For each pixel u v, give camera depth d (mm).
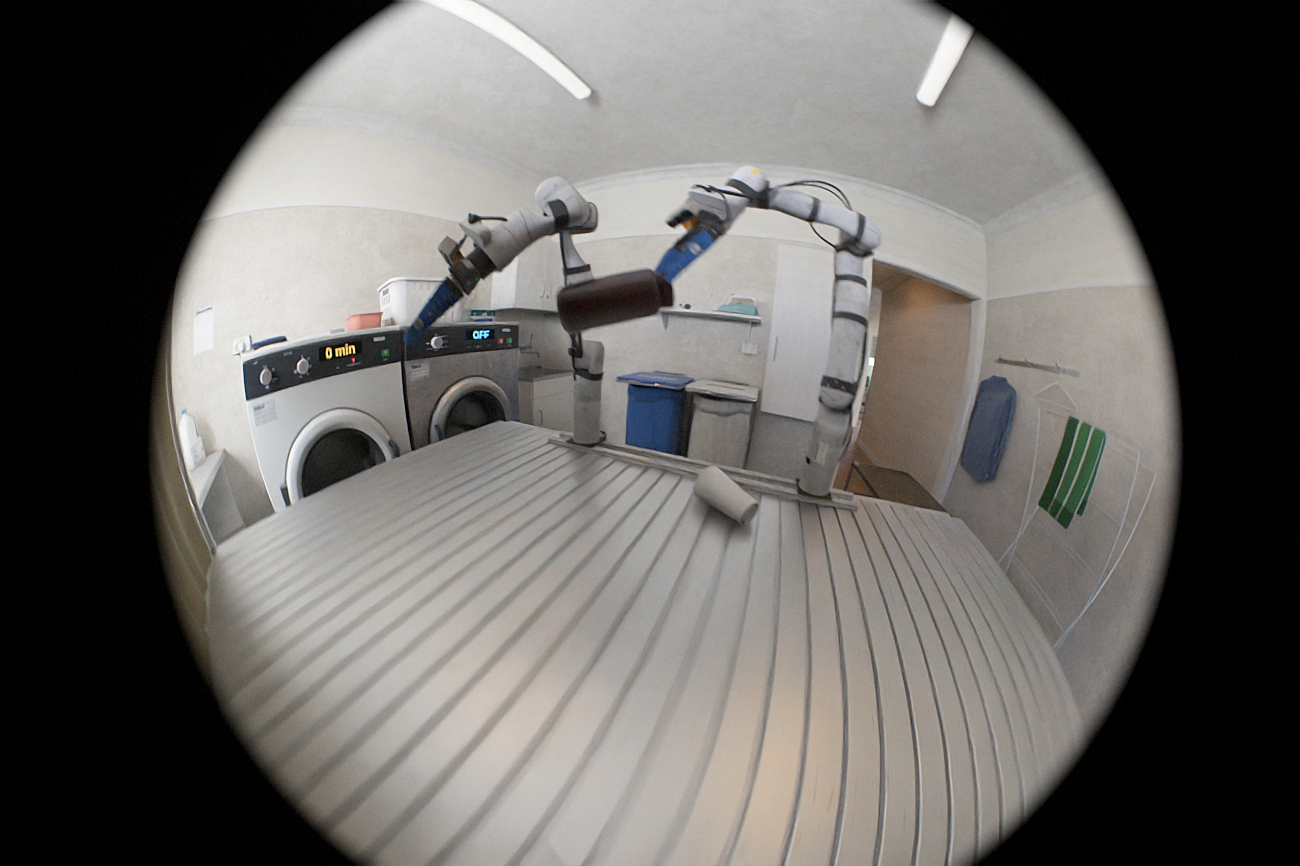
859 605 404
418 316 327
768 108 854
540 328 2570
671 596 441
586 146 1385
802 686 277
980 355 1353
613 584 447
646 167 1726
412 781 83
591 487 743
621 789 157
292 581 201
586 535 559
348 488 516
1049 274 457
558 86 710
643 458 907
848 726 208
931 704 191
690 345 2214
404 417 933
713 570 498
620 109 989
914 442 2497
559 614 372
